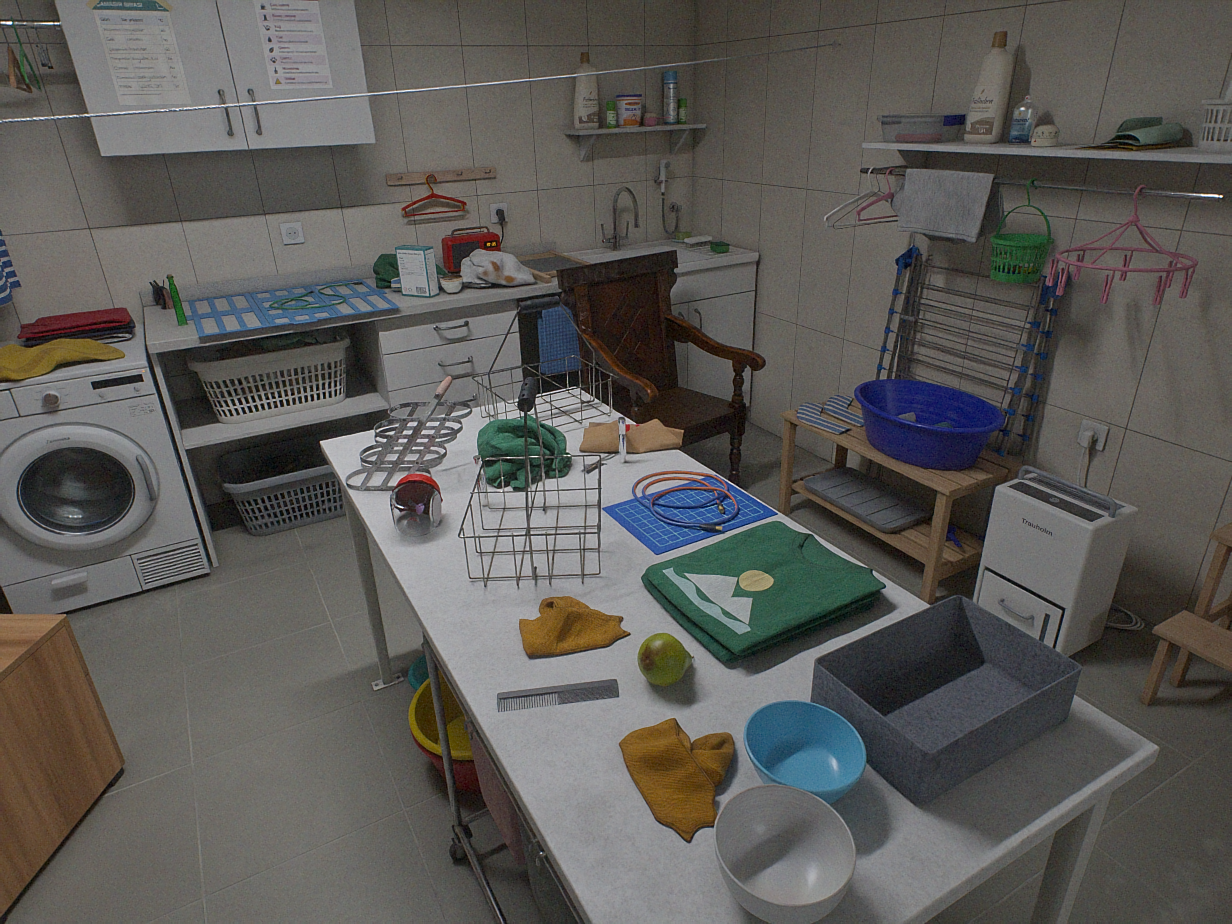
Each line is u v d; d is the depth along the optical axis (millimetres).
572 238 3872
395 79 3226
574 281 3064
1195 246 2168
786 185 3494
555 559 1486
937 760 924
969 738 945
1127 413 2432
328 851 1844
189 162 2979
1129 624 2490
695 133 3977
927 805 955
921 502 2938
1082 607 2284
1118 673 2316
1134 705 2197
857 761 964
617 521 1608
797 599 1286
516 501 1705
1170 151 2012
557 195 3752
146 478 2625
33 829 1786
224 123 2704
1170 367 2295
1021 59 2462
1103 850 1789
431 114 3342
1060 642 2317
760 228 3714
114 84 2522
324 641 2563
